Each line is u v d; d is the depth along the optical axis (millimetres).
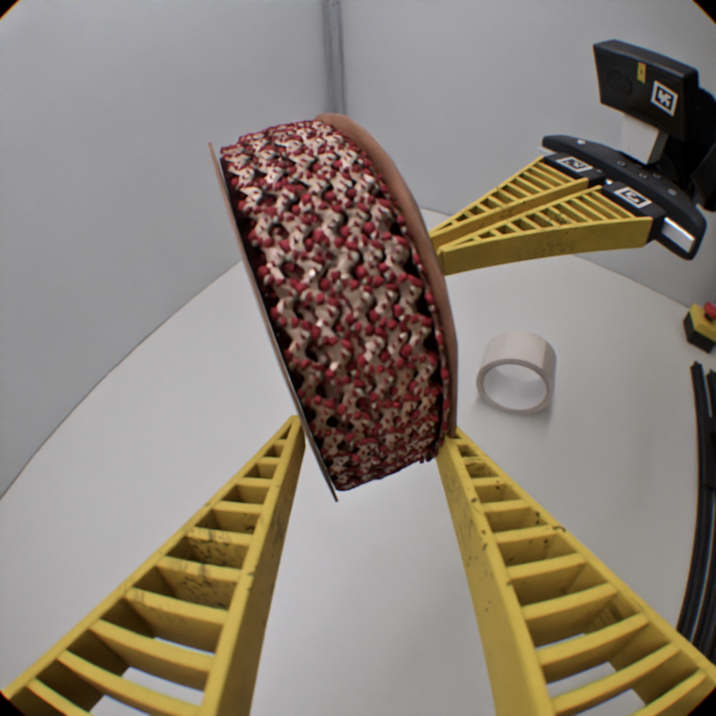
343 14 528
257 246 73
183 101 409
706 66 217
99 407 444
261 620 54
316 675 233
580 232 137
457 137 640
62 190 316
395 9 480
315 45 560
